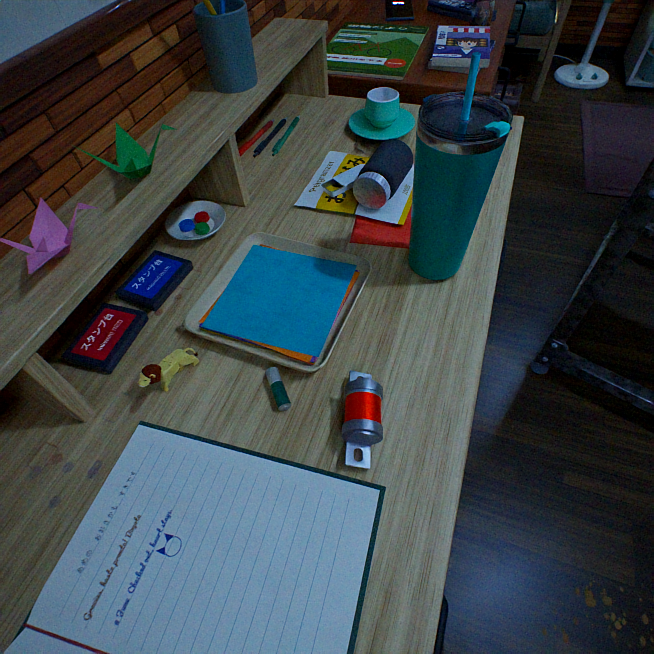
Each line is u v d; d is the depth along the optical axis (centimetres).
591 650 89.4
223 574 35.2
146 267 57.5
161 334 52.2
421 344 49.1
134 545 37.0
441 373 46.6
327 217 63.9
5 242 39.3
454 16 106.3
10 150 41.5
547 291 148.4
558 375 128.4
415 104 83.3
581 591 95.4
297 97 87.9
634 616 92.1
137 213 45.8
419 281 55.0
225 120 57.1
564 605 94.0
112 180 49.9
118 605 34.3
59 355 51.1
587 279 97.8
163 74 57.9
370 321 51.6
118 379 48.6
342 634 32.3
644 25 222.4
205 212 64.1
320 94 86.8
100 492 39.9
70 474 42.1
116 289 57.3
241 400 46.0
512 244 163.5
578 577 97.0
